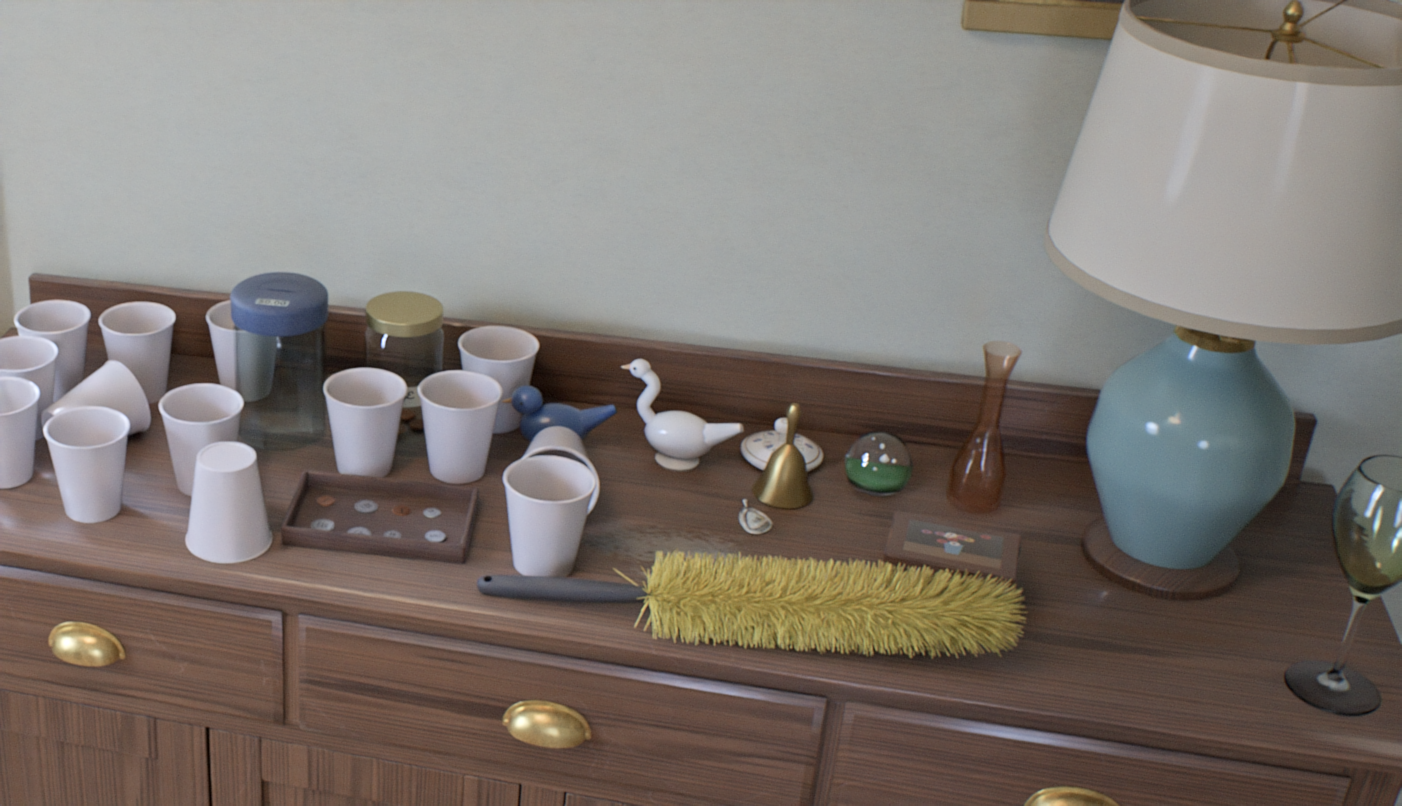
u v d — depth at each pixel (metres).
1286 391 1.853
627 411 2.050
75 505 1.873
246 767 1.927
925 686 1.595
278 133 2.105
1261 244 1.428
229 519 1.788
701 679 1.682
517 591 1.715
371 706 1.819
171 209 2.199
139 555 1.829
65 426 1.896
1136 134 1.487
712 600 1.635
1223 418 1.583
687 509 1.859
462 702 1.779
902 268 1.932
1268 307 1.440
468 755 1.808
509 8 1.945
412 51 2.004
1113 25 1.728
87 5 2.109
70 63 2.152
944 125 1.848
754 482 1.901
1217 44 1.633
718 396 2.011
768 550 1.784
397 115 2.046
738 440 1.981
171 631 1.860
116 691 1.924
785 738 1.675
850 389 1.955
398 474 1.946
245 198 2.158
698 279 2.016
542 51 1.955
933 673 1.596
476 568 1.778
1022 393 1.892
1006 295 1.907
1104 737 1.575
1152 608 1.666
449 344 2.093
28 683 1.975
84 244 2.263
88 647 1.883
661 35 1.904
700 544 1.798
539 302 2.094
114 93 2.151
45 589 1.890
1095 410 1.700
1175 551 1.664
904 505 1.847
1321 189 1.398
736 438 1.985
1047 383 1.936
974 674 1.591
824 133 1.894
